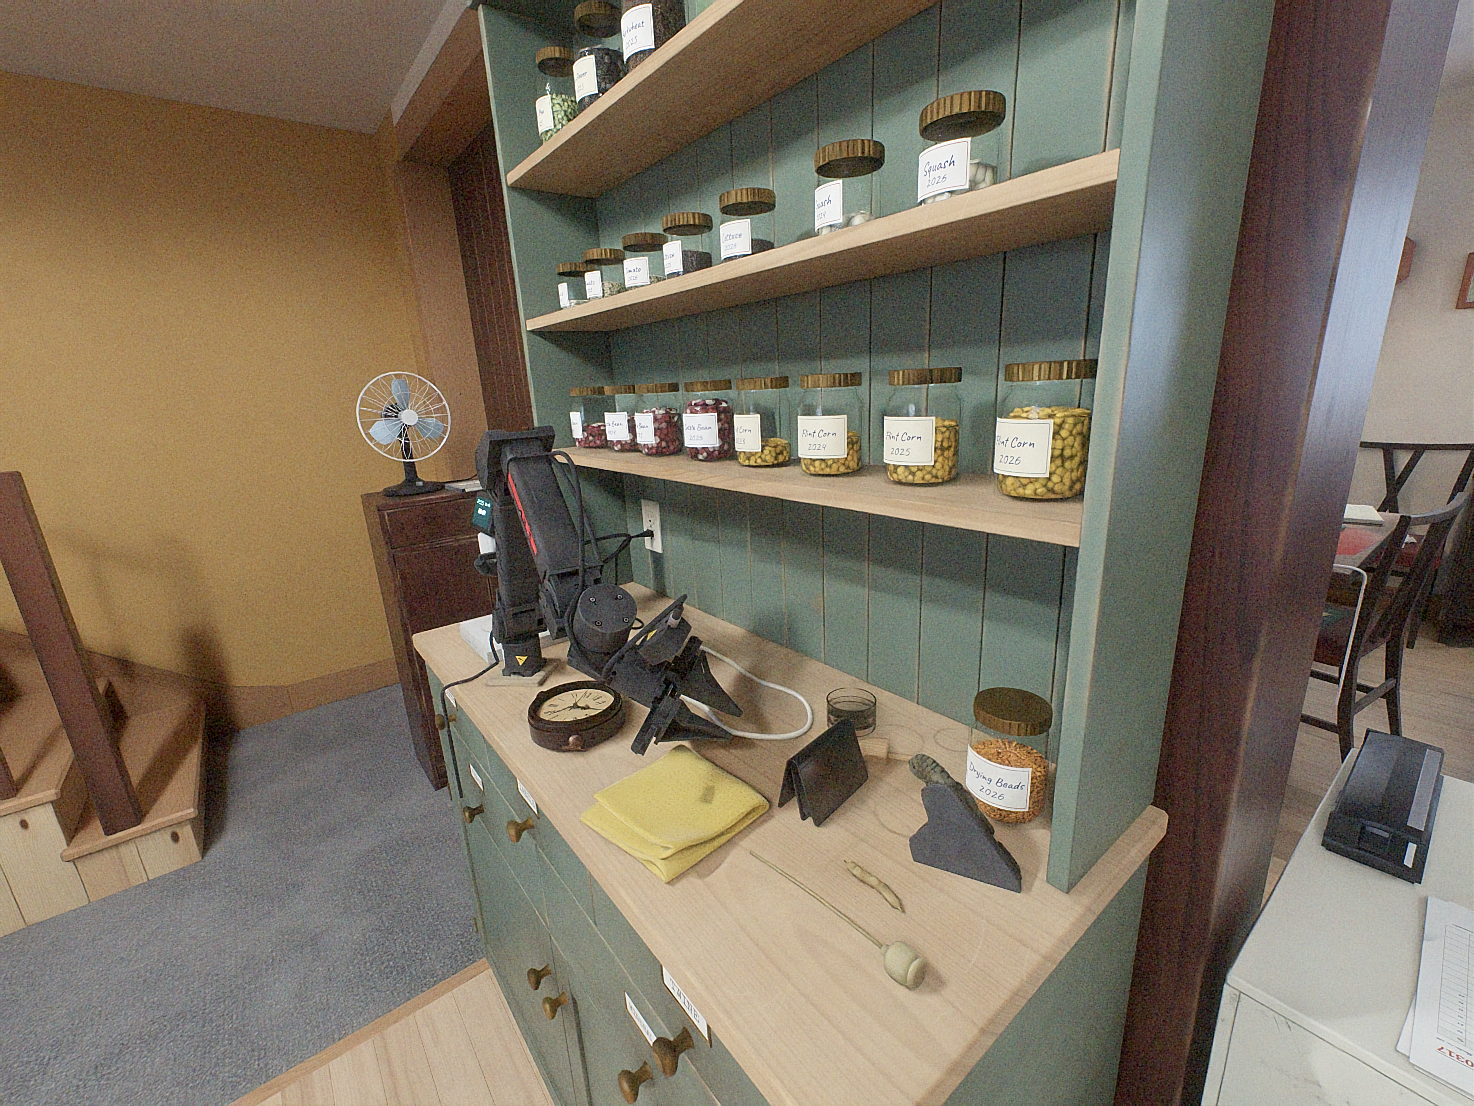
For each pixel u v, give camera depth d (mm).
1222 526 610
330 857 1955
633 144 1025
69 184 2184
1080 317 630
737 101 888
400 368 2892
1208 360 541
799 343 937
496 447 802
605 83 989
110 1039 1431
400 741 2590
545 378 1312
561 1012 955
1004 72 639
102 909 1803
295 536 2762
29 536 1614
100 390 2317
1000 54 639
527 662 1033
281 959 1608
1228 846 671
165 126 2299
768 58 774
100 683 2384
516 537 918
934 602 840
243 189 2457
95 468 2345
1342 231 509
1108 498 470
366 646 3015
